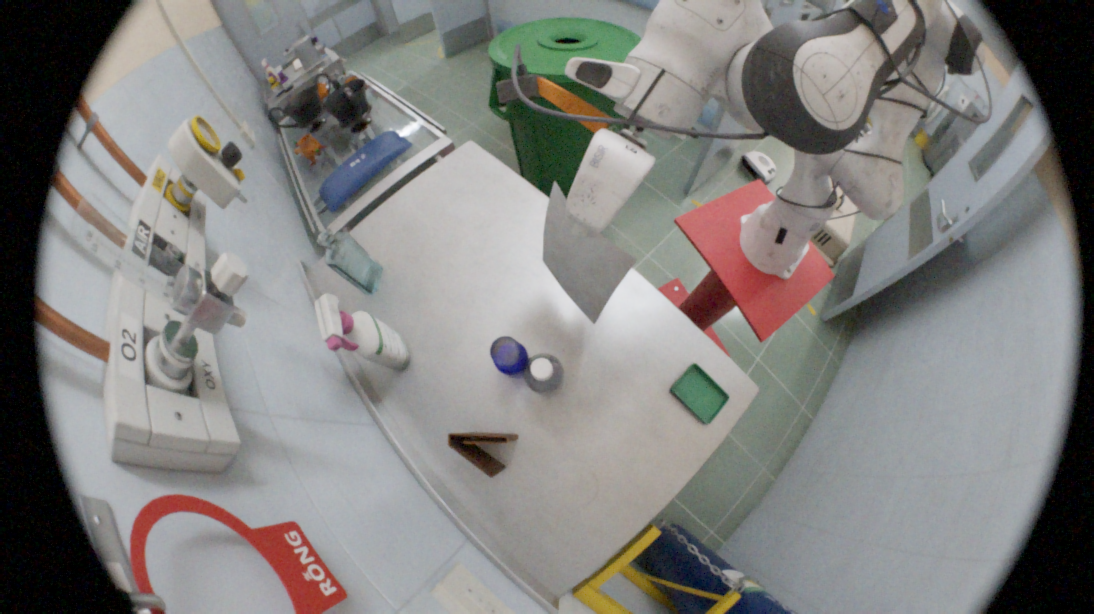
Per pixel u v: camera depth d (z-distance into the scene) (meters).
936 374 0.604
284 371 0.334
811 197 0.438
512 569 0.409
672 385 0.550
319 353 0.471
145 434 0.061
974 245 0.553
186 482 0.093
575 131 1.269
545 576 0.434
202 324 0.121
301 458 0.255
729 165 1.896
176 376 0.108
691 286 1.587
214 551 0.078
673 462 0.502
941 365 0.594
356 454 0.363
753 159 1.808
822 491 0.859
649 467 0.501
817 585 0.504
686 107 0.230
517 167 1.895
